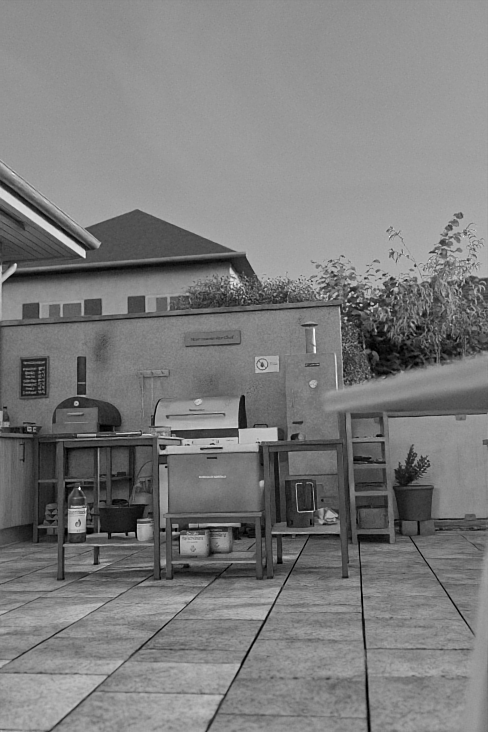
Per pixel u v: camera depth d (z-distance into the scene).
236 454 3.856
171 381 6.340
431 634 2.509
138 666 2.229
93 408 5.849
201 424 5.604
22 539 5.845
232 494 3.832
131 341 6.450
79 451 6.396
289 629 2.645
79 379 5.977
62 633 2.687
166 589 3.520
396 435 5.963
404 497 5.494
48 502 6.228
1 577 4.038
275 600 3.223
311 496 3.929
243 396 5.827
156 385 6.358
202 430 5.625
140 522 3.968
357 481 5.967
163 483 5.599
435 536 5.348
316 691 1.945
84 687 2.038
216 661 2.259
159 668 2.202
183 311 6.380
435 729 1.657
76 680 2.106
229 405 5.651
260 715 1.788
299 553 4.660
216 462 3.868
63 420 5.878
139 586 3.624
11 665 2.282
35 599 3.386
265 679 2.062
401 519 5.543
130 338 6.455
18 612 3.086
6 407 6.443
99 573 4.081
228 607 3.060
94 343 6.506
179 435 5.651
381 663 2.187
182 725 1.728
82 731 1.708
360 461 5.354
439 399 0.644
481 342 10.466
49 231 6.442
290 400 5.620
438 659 2.210
